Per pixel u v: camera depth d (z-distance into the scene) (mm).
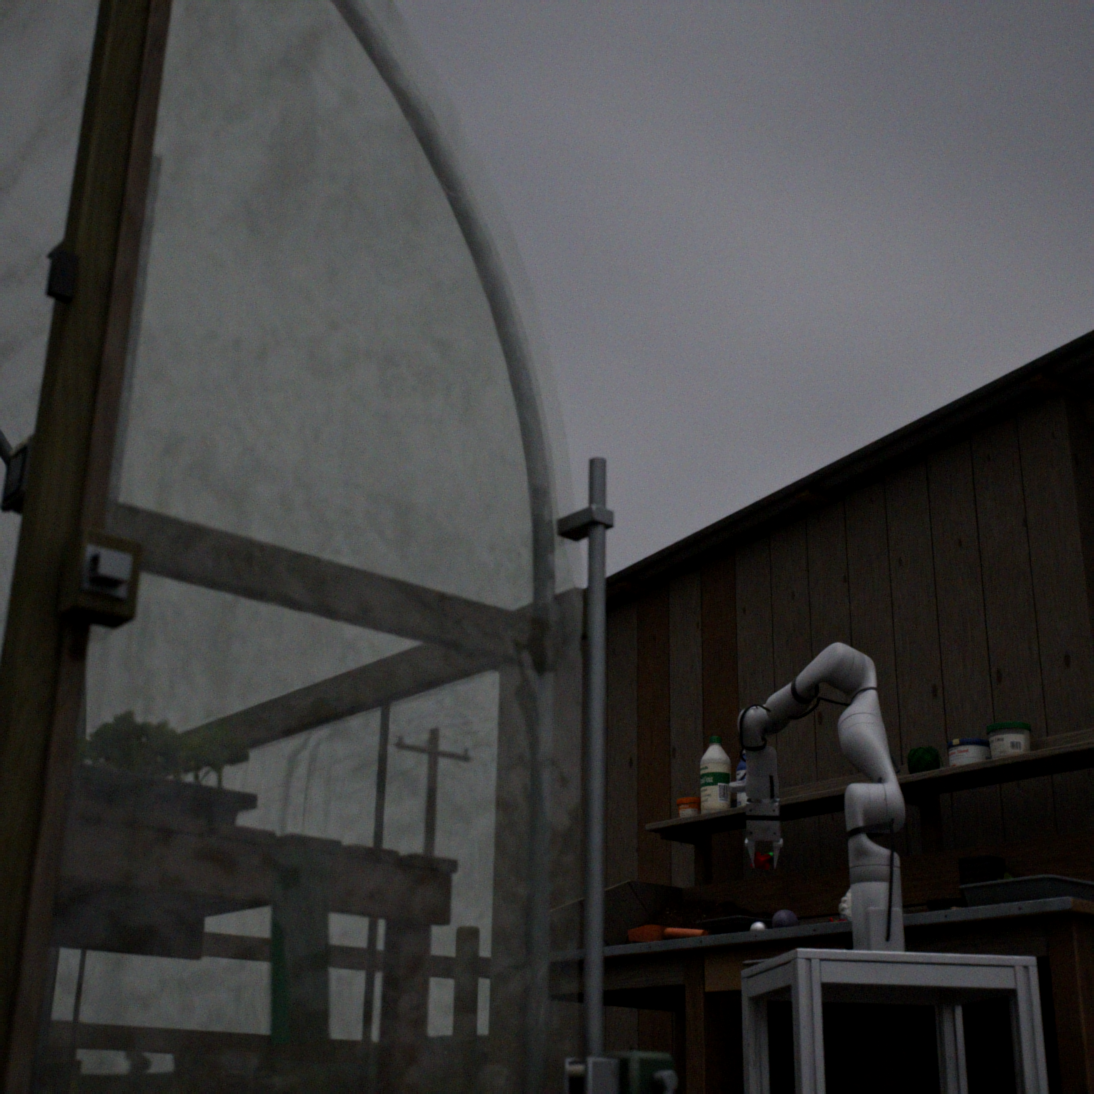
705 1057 3508
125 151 1870
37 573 1655
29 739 1601
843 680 3217
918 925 3107
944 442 4375
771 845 4484
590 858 1953
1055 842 3642
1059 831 3773
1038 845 3675
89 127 1868
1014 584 4051
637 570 5075
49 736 1611
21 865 1561
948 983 2611
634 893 4431
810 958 2599
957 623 4162
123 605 1643
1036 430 4115
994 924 3012
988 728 3719
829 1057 4144
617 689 5183
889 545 4413
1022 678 3962
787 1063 4249
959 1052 2923
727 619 4856
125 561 1628
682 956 3639
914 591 4302
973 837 3959
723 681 4802
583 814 5162
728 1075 4400
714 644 4874
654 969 3700
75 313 1768
